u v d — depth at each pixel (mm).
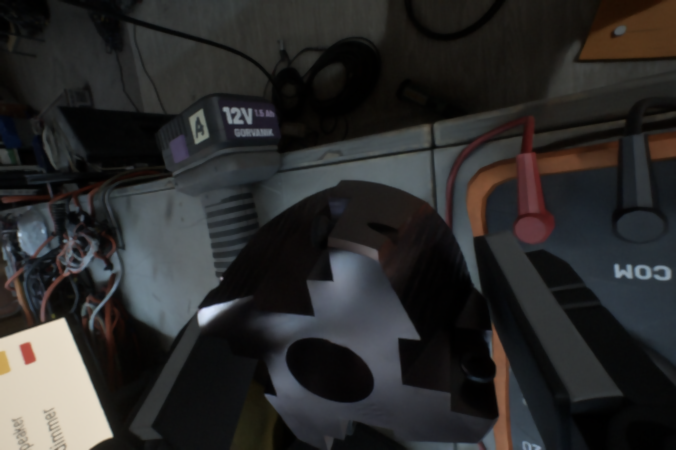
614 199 116
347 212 56
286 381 69
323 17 1158
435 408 58
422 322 53
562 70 766
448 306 67
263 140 253
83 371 420
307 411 71
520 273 57
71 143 1256
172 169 280
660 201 109
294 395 70
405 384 58
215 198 268
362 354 57
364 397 63
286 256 67
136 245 539
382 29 1026
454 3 884
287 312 59
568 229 125
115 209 573
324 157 249
